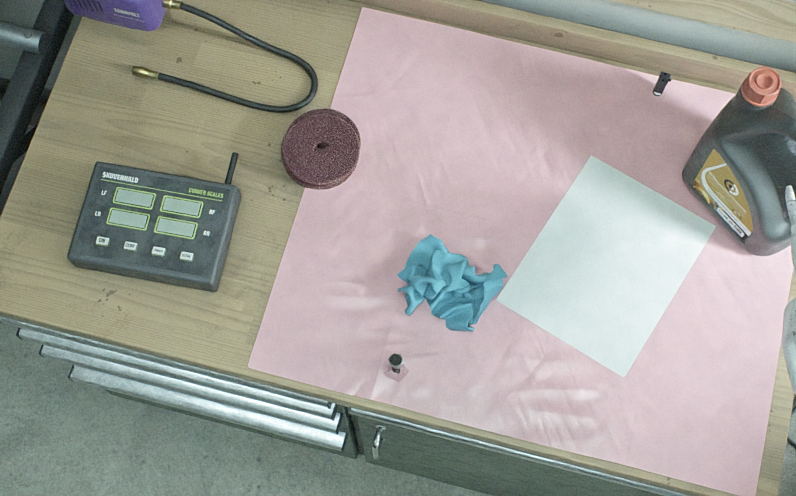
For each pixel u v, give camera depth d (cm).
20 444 250.3
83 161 178.3
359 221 174.9
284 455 249.4
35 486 247.3
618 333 169.1
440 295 168.7
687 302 170.7
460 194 176.3
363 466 248.6
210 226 169.9
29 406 253.0
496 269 168.4
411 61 183.7
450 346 168.6
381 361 167.6
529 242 173.7
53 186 176.9
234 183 177.0
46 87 266.2
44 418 252.1
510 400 165.9
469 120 180.4
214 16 176.4
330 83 182.6
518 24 180.7
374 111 180.9
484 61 183.7
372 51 184.3
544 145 179.0
